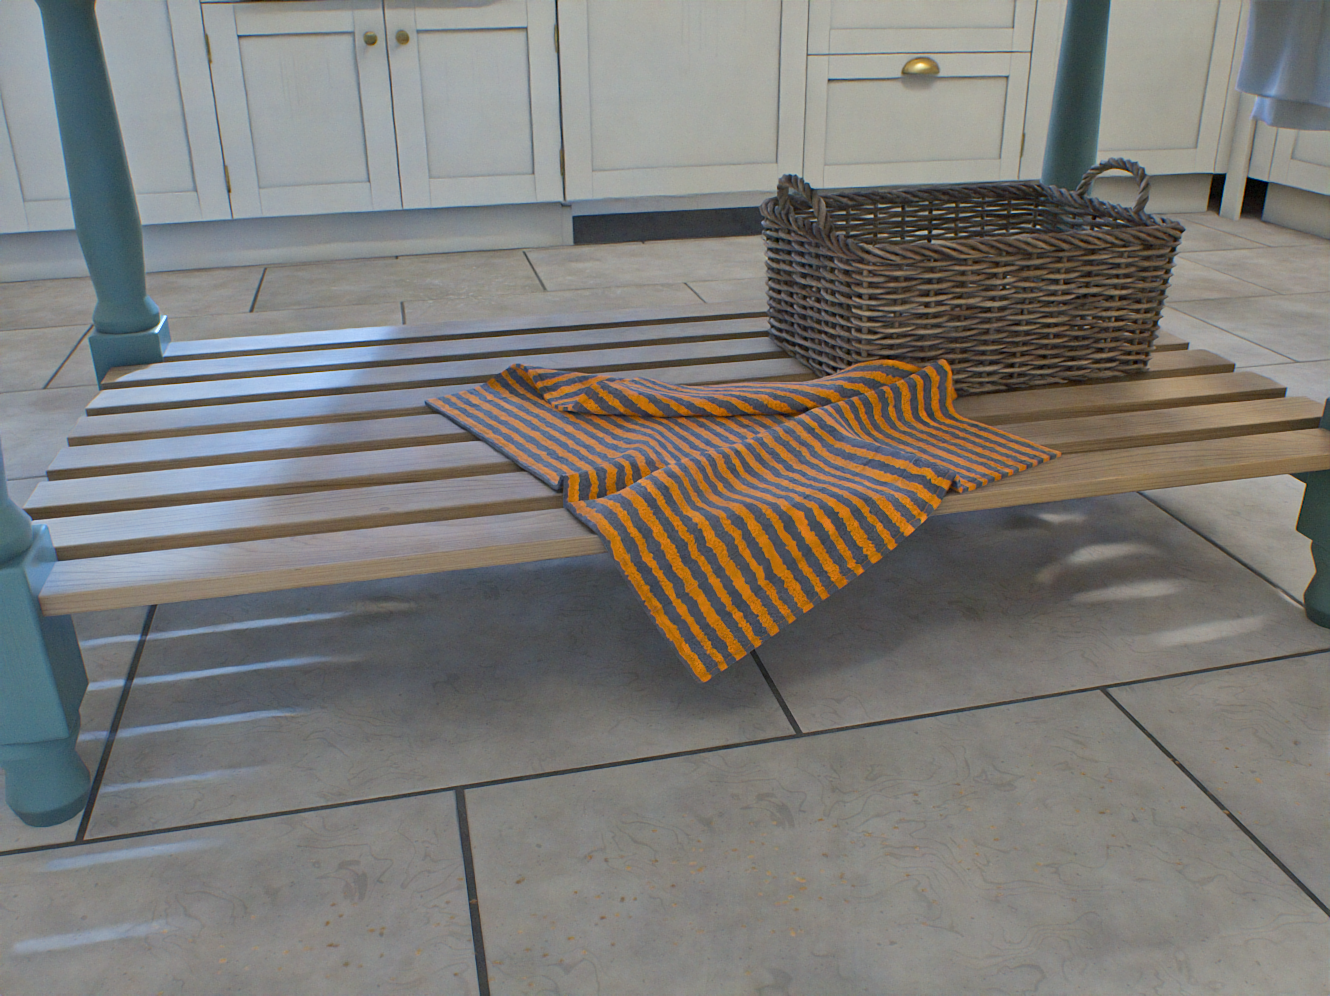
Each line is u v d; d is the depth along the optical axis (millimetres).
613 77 2685
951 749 1020
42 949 810
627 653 1167
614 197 2792
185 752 1021
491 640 1191
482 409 1198
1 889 864
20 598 833
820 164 2889
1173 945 809
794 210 1387
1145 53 2979
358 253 2768
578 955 809
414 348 1407
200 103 2502
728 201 2927
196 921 836
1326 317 2279
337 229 2734
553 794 969
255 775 991
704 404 1163
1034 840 911
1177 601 1254
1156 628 1203
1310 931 818
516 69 2637
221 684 1119
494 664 1150
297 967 797
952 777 984
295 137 2584
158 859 896
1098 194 3166
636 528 944
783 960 803
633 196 2802
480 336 1473
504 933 828
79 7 1231
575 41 2626
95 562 901
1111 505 1479
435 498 1007
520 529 951
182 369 1342
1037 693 1098
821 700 1091
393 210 2747
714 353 1380
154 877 877
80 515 1008
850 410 1130
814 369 1314
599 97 2696
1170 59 3002
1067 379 1281
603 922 837
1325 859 886
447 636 1199
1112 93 3002
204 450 1112
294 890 865
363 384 1287
